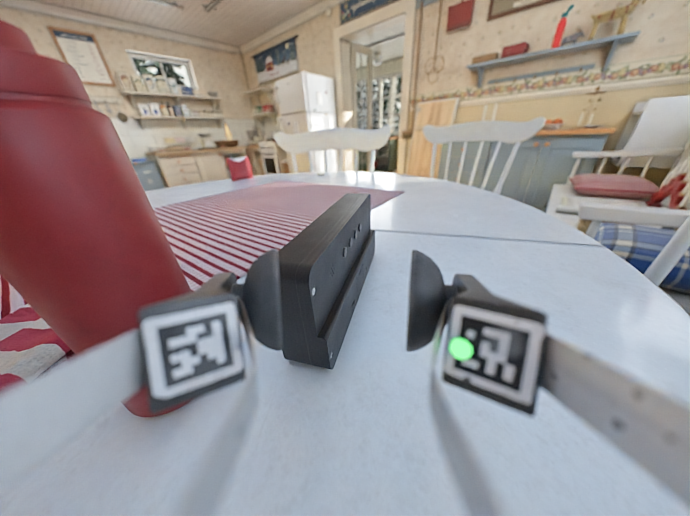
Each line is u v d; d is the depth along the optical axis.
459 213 0.432
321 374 0.153
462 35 2.224
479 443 0.115
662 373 0.142
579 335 0.171
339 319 0.159
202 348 0.054
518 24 1.966
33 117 0.071
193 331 0.053
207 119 4.169
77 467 0.114
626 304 0.197
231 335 0.058
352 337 0.180
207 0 2.767
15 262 0.080
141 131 3.563
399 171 3.183
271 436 0.122
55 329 0.098
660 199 1.215
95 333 0.099
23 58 0.070
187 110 3.817
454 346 0.058
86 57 2.974
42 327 0.200
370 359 0.161
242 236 0.377
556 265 0.257
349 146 1.113
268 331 0.074
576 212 1.187
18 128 0.069
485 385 0.054
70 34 2.834
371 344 0.173
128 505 0.101
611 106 1.824
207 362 0.055
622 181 1.386
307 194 0.633
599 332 0.172
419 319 0.073
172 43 3.550
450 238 0.335
